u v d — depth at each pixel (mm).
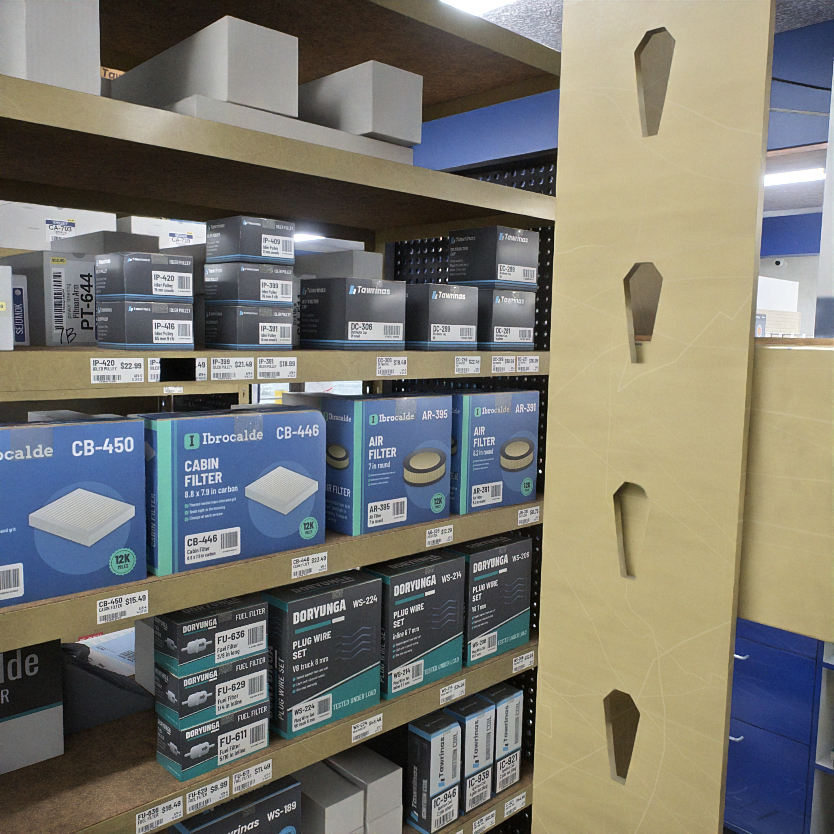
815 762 2598
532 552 1798
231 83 1079
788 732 2654
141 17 1365
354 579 1328
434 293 1363
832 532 119
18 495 930
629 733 180
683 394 132
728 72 123
